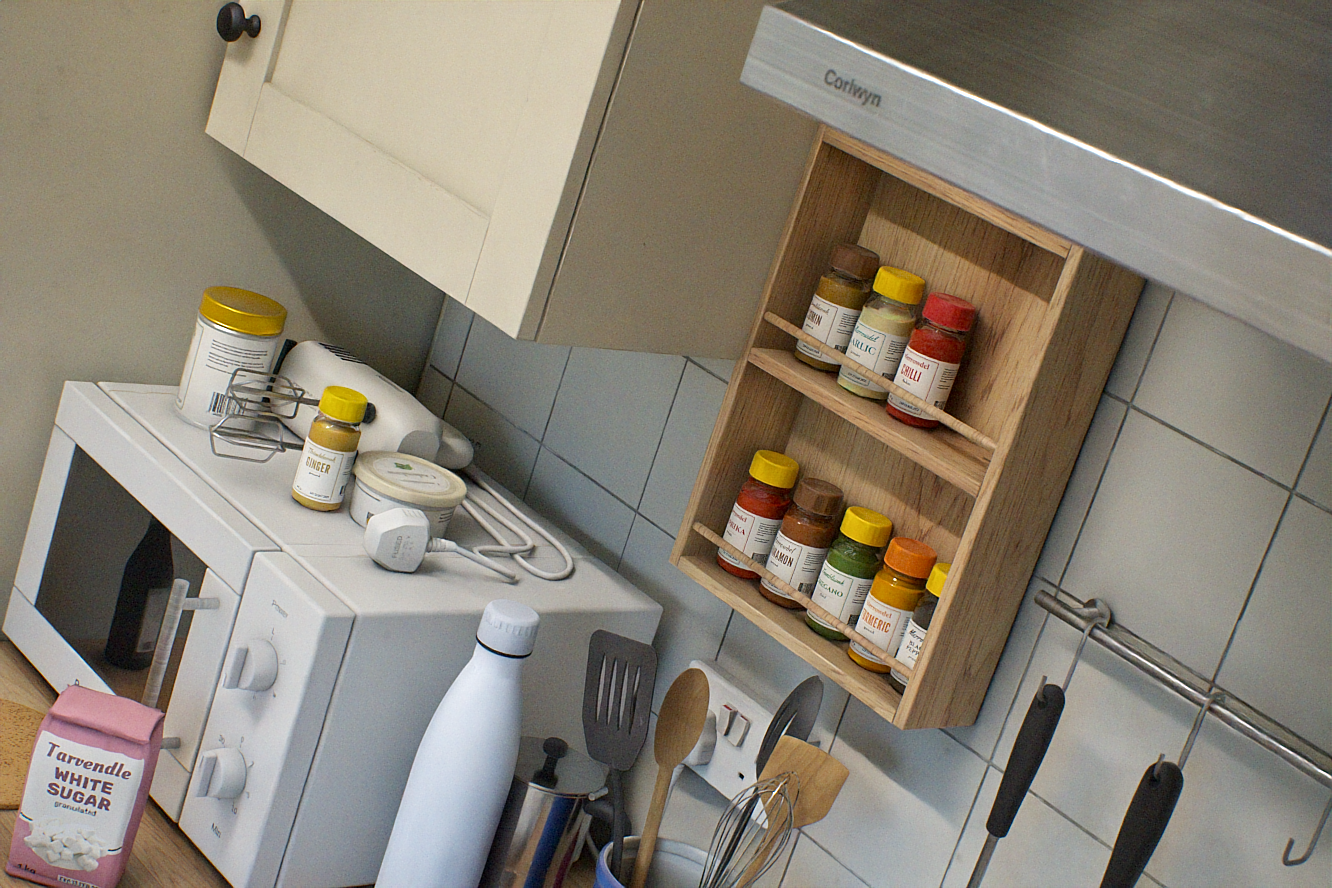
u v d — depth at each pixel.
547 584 1.972
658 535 2.093
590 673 1.787
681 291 1.824
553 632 1.935
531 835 1.863
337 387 1.963
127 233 2.088
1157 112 1.174
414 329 2.339
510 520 2.095
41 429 2.117
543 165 1.723
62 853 1.781
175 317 2.156
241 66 2.034
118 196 2.066
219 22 2.003
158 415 2.067
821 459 1.936
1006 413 1.794
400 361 2.345
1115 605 1.723
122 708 1.787
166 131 2.069
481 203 1.789
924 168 1.239
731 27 1.742
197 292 2.160
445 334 2.336
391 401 2.047
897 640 1.809
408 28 1.868
